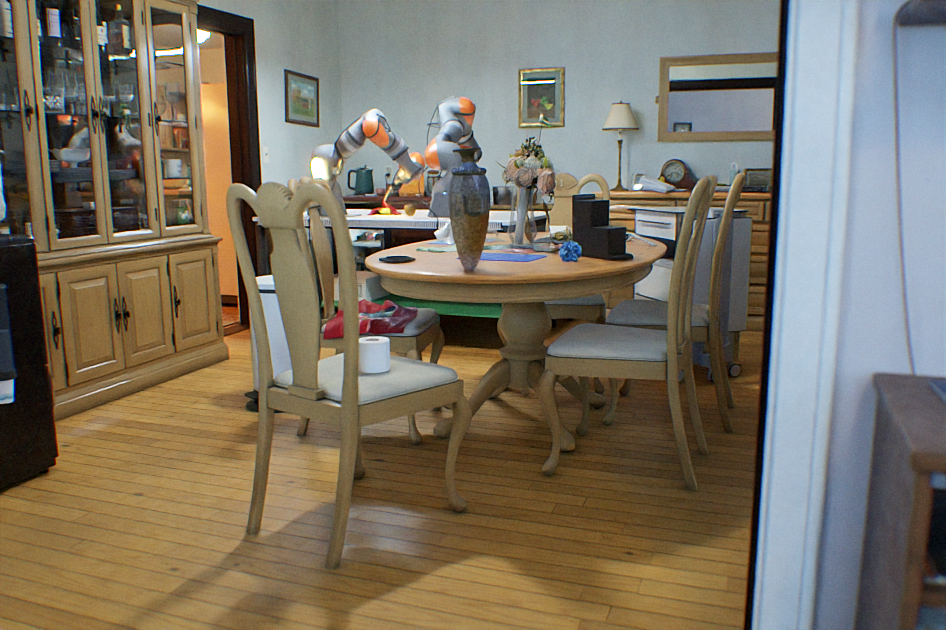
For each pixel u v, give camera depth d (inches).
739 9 217.30
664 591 82.94
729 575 85.96
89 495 108.55
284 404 94.62
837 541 59.55
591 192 240.21
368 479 113.93
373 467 118.50
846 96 53.36
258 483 97.16
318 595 82.83
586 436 131.23
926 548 45.69
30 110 133.06
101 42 150.88
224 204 250.42
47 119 153.40
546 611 79.49
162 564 89.40
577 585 84.41
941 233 53.59
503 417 141.64
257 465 97.47
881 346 56.15
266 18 221.57
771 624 61.63
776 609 61.29
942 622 43.57
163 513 102.83
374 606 80.69
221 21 202.41
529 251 127.94
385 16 252.54
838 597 60.25
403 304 204.26
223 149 247.00
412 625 77.25
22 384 111.37
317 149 198.68
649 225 166.57
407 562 89.76
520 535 96.14
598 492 108.61
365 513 102.67
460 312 192.30
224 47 214.76
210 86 244.64
